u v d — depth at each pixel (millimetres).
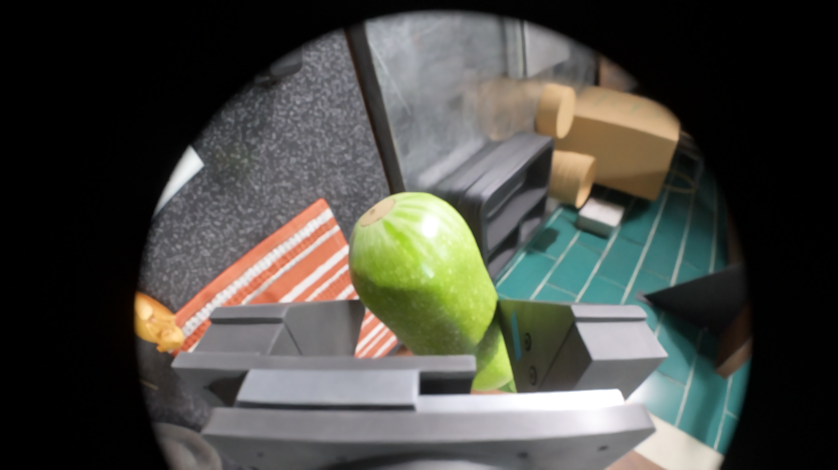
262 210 210
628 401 389
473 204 336
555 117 500
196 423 235
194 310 196
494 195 337
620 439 56
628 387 81
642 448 349
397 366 62
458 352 158
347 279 314
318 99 200
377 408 57
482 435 51
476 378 183
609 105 566
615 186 612
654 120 504
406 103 287
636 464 337
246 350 68
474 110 376
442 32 266
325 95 202
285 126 192
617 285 513
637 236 585
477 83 353
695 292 409
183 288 185
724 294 371
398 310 134
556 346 91
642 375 77
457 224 134
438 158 369
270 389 56
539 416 54
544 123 523
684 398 375
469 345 156
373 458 55
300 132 203
